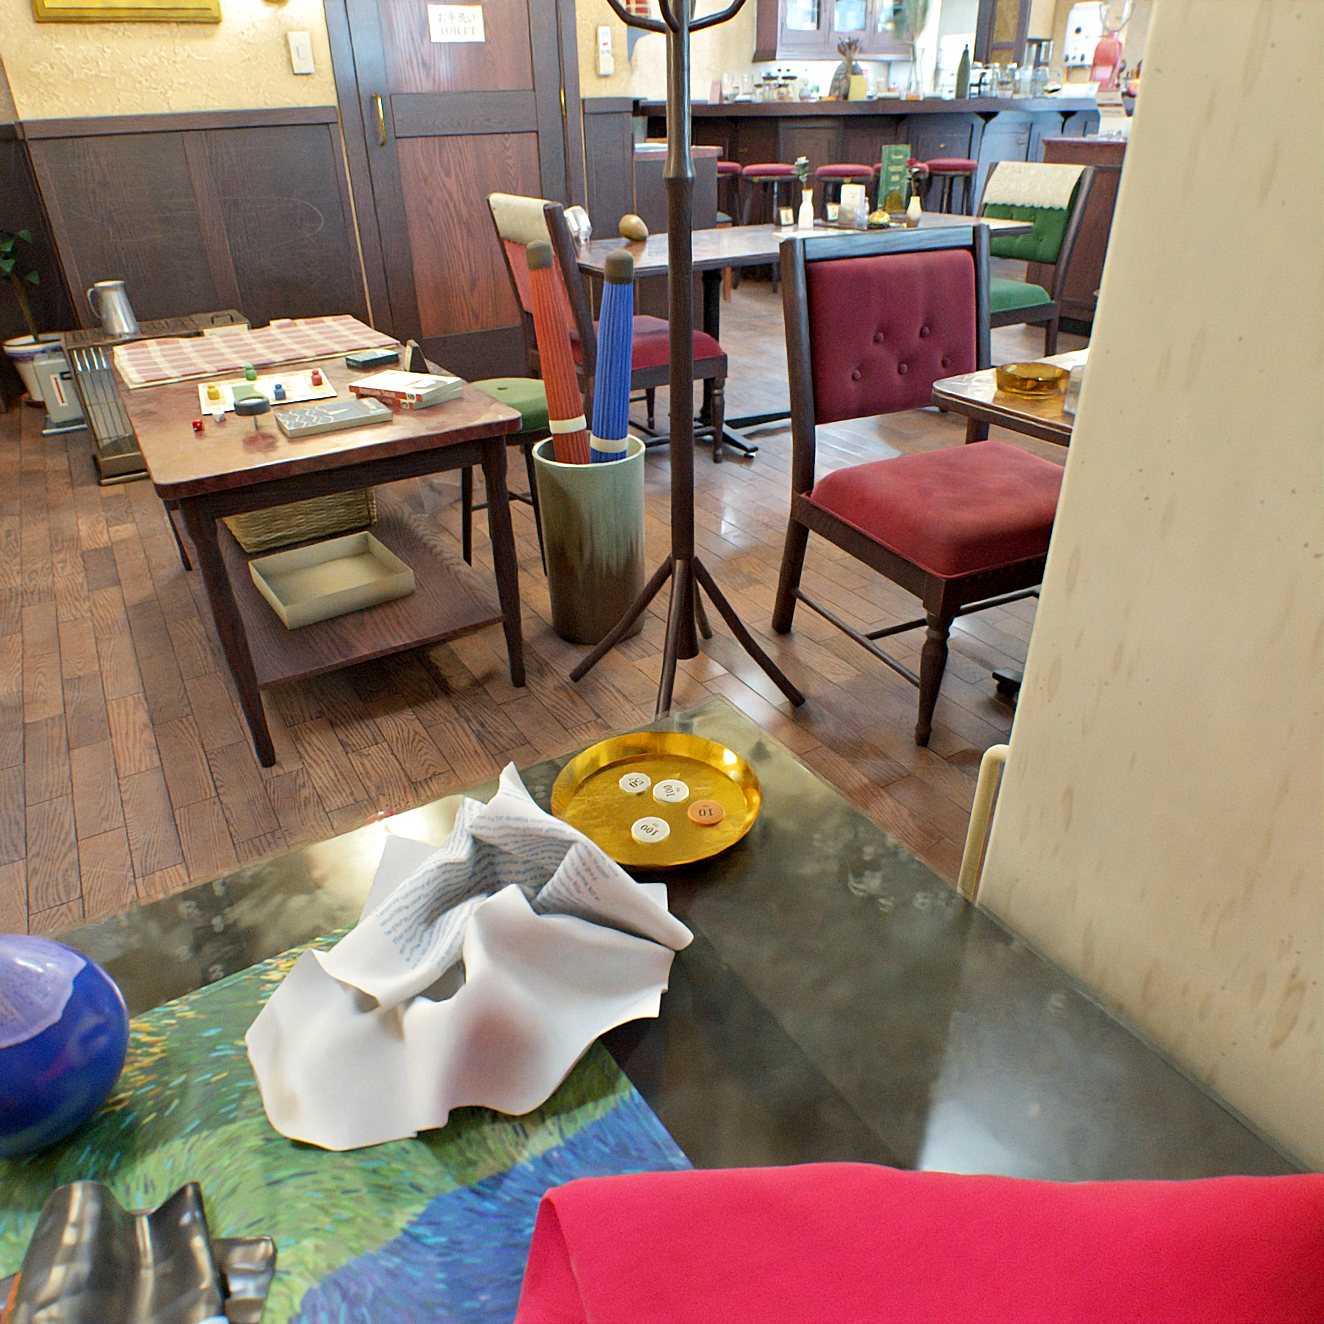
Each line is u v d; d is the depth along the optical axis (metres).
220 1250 0.365
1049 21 8.195
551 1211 0.364
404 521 2.256
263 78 3.074
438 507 2.793
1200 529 0.361
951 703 1.833
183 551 2.420
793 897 0.539
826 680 1.916
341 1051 0.423
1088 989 0.480
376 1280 0.357
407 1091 0.416
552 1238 0.360
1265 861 0.376
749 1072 0.442
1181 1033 0.436
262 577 1.986
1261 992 0.393
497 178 3.609
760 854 0.570
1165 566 0.379
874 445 3.192
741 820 0.582
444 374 1.897
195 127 3.020
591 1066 0.437
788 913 0.528
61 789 1.661
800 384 1.785
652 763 0.634
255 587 1.964
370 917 0.442
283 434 1.574
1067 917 0.480
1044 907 0.492
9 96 3.651
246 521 2.063
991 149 6.282
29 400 3.952
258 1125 0.414
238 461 1.458
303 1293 0.353
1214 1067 0.425
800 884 0.547
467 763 1.703
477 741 1.761
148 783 1.672
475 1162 0.398
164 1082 0.433
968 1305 0.313
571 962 0.455
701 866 0.562
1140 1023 0.456
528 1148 0.403
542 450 1.976
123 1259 0.346
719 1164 0.403
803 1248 0.342
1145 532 0.382
